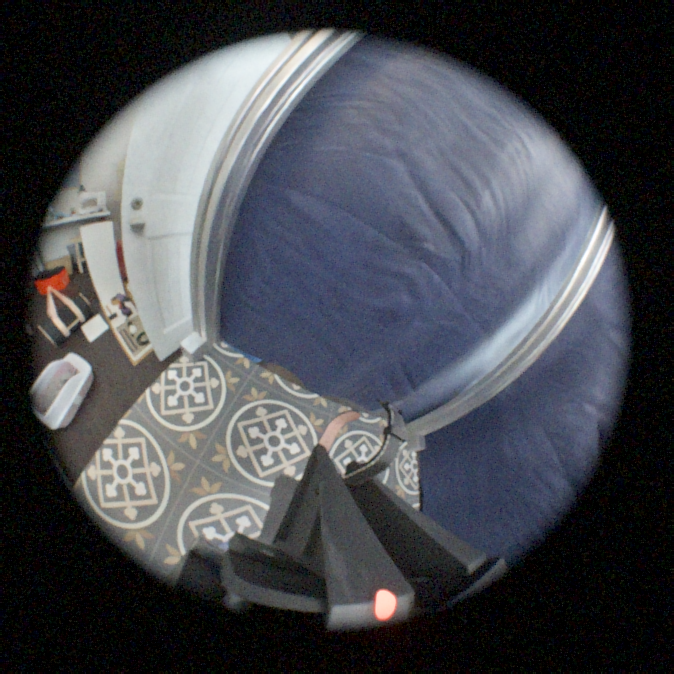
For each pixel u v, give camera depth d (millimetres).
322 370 255
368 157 81
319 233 144
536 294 91
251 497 98
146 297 373
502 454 85
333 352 231
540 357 95
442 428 260
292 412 238
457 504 86
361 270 169
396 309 167
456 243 107
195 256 124
